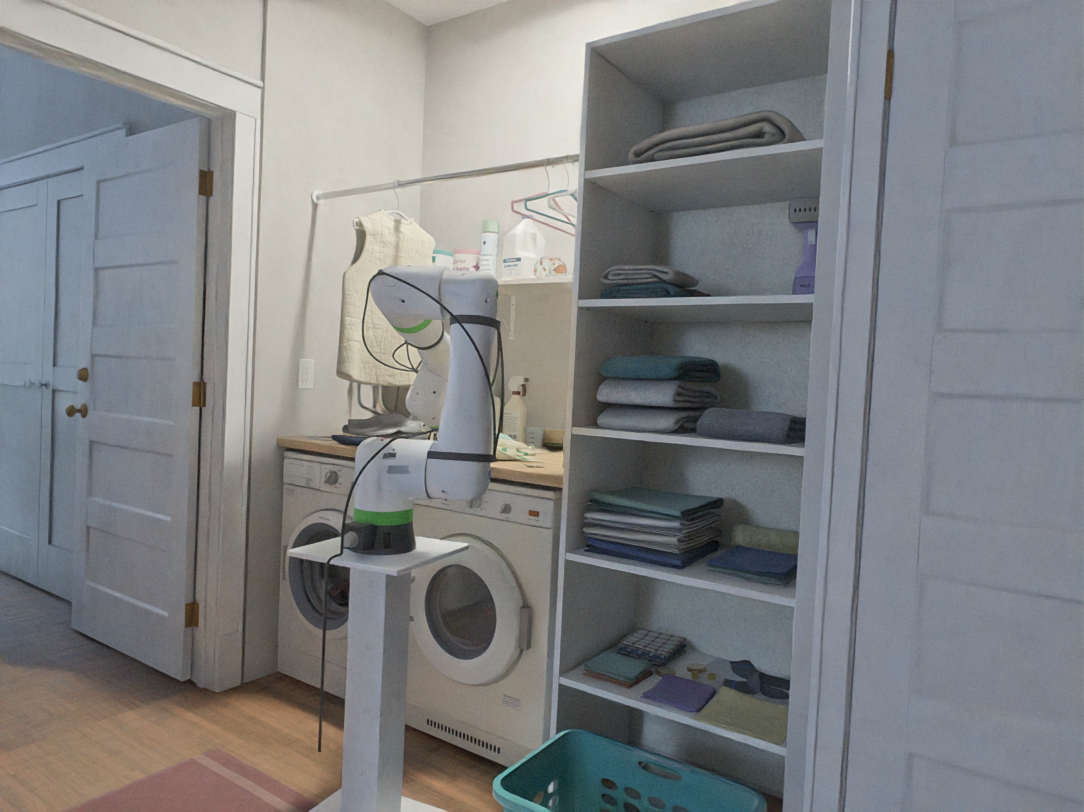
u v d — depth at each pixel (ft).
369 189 8.748
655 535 6.251
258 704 8.360
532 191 9.716
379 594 5.426
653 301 6.081
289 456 8.986
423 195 10.811
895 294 4.836
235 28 8.380
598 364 6.844
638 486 7.670
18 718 7.770
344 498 8.448
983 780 4.591
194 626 8.833
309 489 8.794
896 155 4.832
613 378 6.611
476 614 8.515
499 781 5.401
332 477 8.435
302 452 9.003
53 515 11.844
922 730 4.750
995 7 4.521
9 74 12.652
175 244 8.835
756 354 7.064
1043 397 4.391
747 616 7.116
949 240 4.692
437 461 5.345
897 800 4.832
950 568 4.660
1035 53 4.436
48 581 11.866
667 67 6.728
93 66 7.254
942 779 4.718
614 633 7.425
